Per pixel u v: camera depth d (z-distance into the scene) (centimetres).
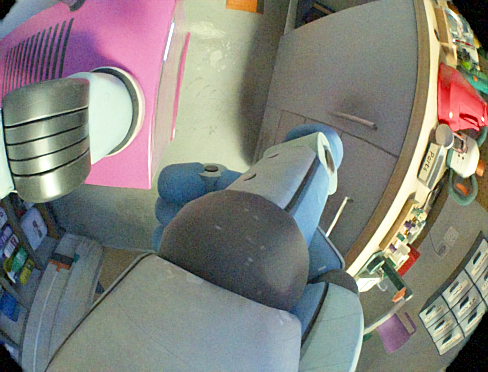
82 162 15.7
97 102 19.0
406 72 18.1
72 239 105.4
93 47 21.7
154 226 121.8
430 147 18.6
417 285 35.8
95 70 22.0
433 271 30.4
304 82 54.6
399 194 22.9
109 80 19.9
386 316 32.7
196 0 58.6
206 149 103.2
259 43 78.1
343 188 38.7
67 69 21.7
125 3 18.4
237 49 78.4
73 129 12.9
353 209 34.9
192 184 5.8
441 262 27.9
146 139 35.3
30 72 16.3
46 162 10.5
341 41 33.8
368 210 30.6
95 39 20.9
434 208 36.4
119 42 23.4
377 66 25.0
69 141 12.7
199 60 78.1
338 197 40.1
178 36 38.7
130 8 19.6
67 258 83.2
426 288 30.6
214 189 5.9
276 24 72.8
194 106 90.0
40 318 33.9
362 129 32.7
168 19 23.7
